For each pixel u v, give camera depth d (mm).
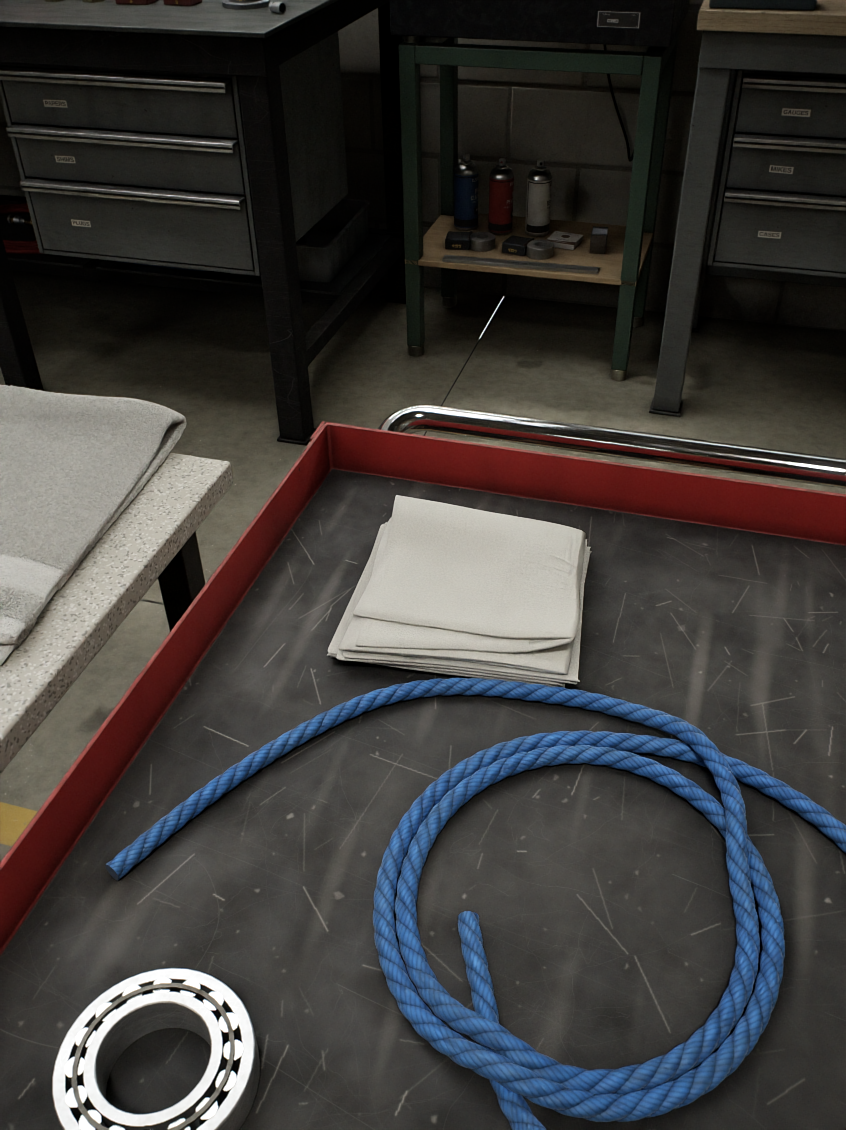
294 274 2276
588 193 2914
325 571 780
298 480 827
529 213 2771
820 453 2431
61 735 1767
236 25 1987
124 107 2143
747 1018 488
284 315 2303
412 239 2658
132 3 2175
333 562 788
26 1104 473
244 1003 509
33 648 743
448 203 2924
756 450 839
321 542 809
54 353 2917
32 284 3309
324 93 2460
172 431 965
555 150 2869
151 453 922
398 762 630
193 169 2182
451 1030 481
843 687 674
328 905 552
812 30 1992
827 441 2473
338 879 565
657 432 2520
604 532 812
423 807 590
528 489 849
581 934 536
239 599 754
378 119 2959
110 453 911
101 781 606
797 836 582
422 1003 497
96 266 2875
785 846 577
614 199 2903
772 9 2010
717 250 2333
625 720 654
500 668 671
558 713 660
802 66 2044
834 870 564
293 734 634
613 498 830
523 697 665
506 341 2926
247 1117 467
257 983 518
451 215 2943
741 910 534
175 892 560
